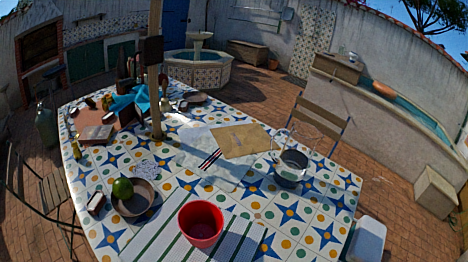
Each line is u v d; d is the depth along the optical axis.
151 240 0.396
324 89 2.301
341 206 0.572
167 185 0.557
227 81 3.376
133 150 0.651
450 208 1.047
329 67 2.146
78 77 2.843
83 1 2.200
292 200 0.581
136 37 3.616
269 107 2.837
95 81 2.995
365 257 0.742
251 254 0.415
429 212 1.335
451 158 1.205
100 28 3.050
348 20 3.144
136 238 0.387
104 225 0.385
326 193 0.618
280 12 4.004
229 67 3.202
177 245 0.404
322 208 0.562
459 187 1.092
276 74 4.443
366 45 3.148
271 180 0.644
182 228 0.380
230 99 2.865
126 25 3.611
